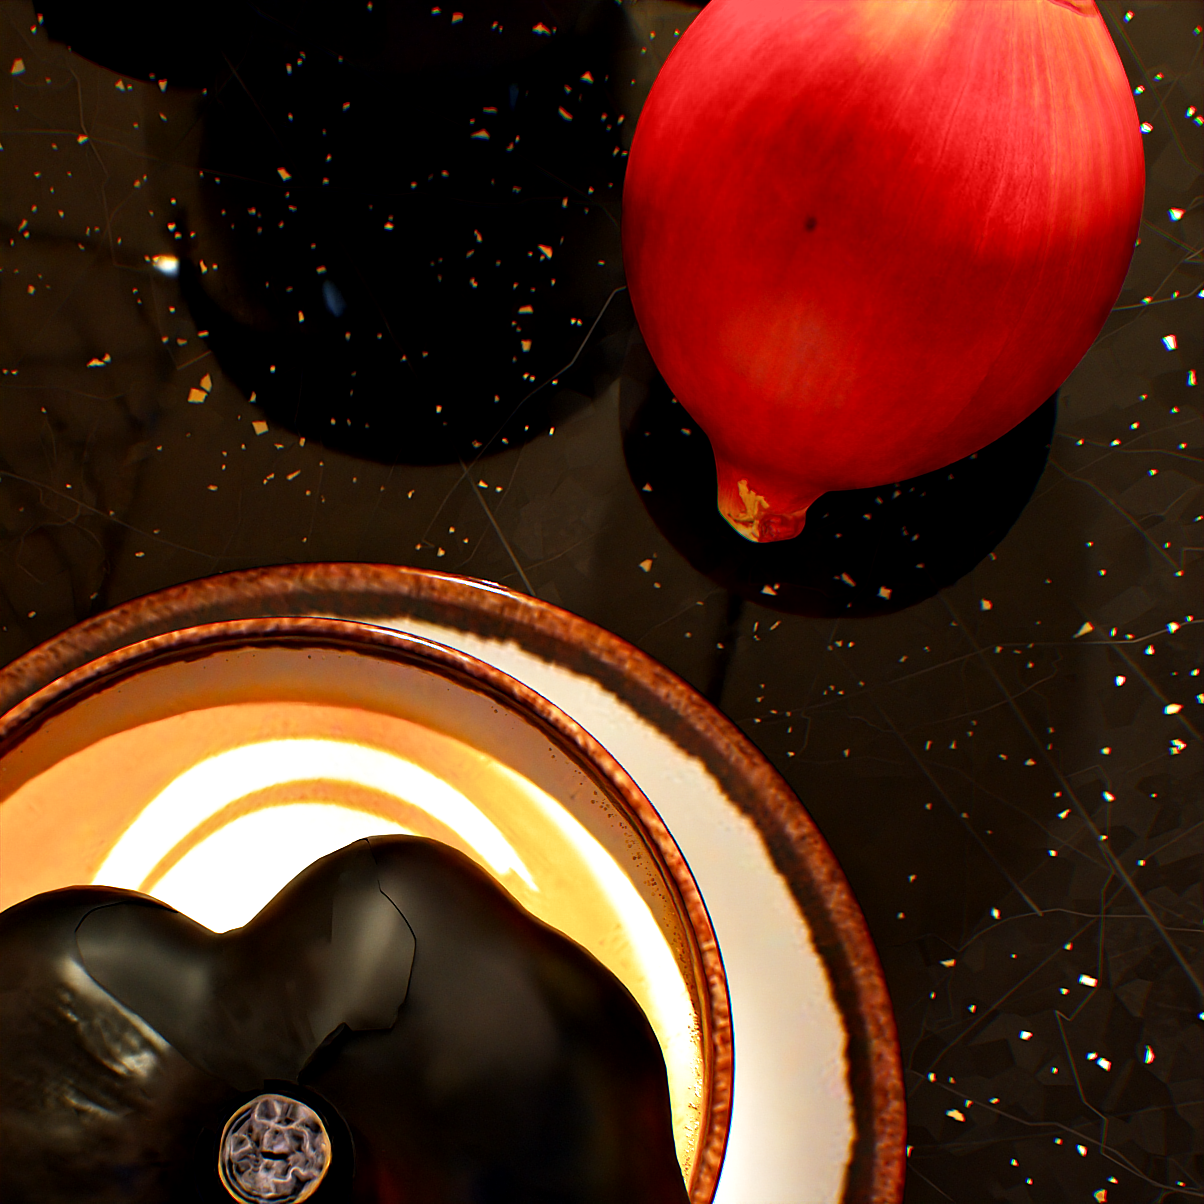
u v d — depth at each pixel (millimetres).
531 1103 298
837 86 377
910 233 376
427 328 452
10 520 451
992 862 427
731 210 385
